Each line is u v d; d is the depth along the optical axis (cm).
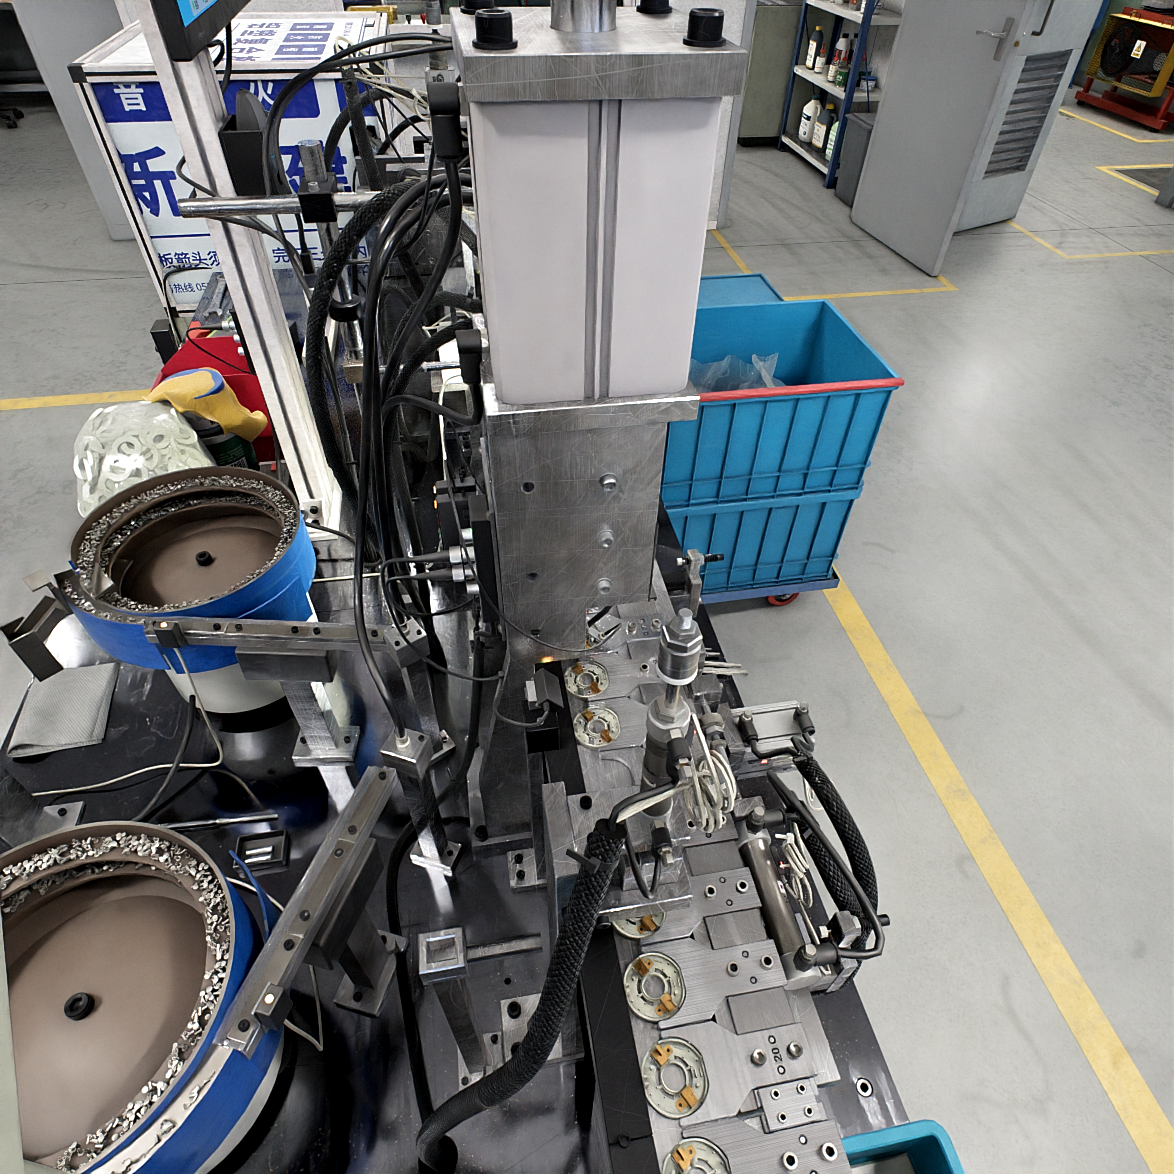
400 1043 66.5
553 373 42.0
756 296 219.3
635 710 61.8
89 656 97.4
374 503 66.8
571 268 38.0
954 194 359.0
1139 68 612.1
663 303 40.2
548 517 48.7
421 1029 67.3
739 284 225.2
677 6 351.3
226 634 71.7
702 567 190.9
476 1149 61.2
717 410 157.2
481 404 48.6
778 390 155.0
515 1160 60.7
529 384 42.2
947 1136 56.0
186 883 54.4
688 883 43.8
